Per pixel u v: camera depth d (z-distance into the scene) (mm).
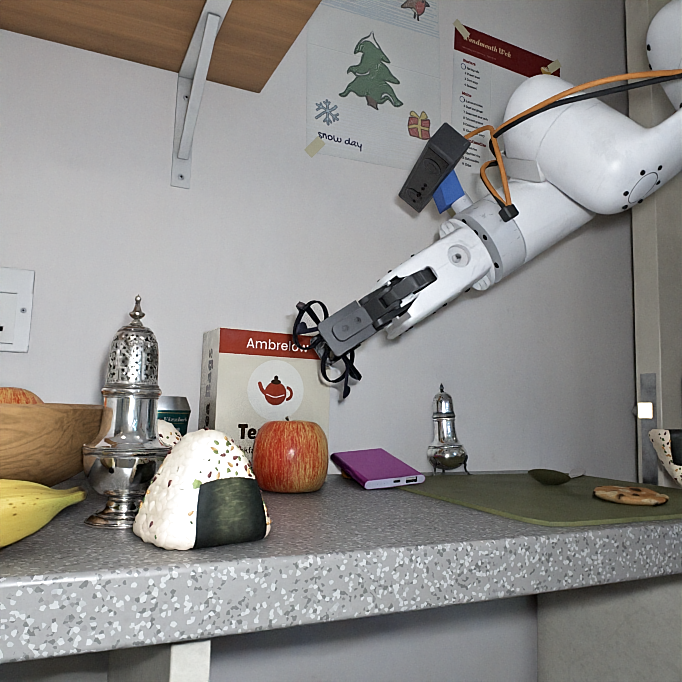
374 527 415
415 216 838
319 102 789
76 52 664
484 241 548
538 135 504
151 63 690
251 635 690
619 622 723
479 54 914
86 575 283
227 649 677
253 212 737
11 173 626
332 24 808
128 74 687
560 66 987
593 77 1020
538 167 519
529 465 886
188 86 712
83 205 654
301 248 760
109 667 591
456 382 843
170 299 685
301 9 588
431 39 877
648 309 822
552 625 818
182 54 670
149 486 368
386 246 814
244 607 313
